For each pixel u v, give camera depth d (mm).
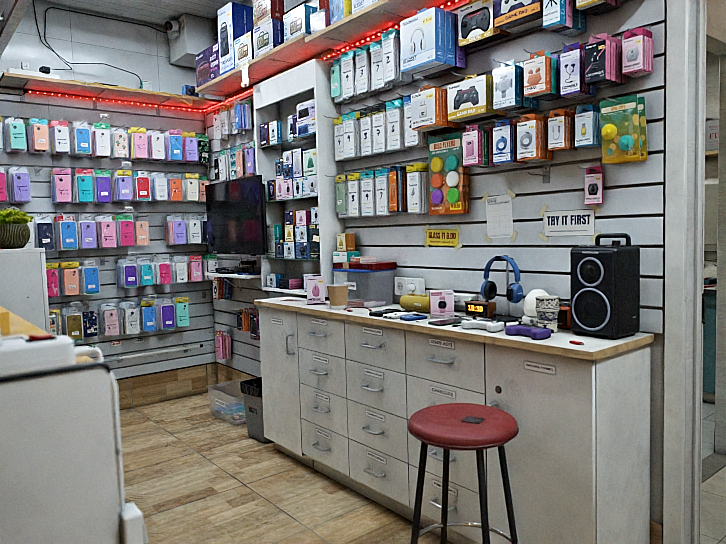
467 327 2064
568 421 1740
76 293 3732
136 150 3937
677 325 1821
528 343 1810
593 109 1926
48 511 699
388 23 2694
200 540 2322
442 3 2475
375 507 2556
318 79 2992
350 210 2968
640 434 1868
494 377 1948
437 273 2621
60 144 3646
